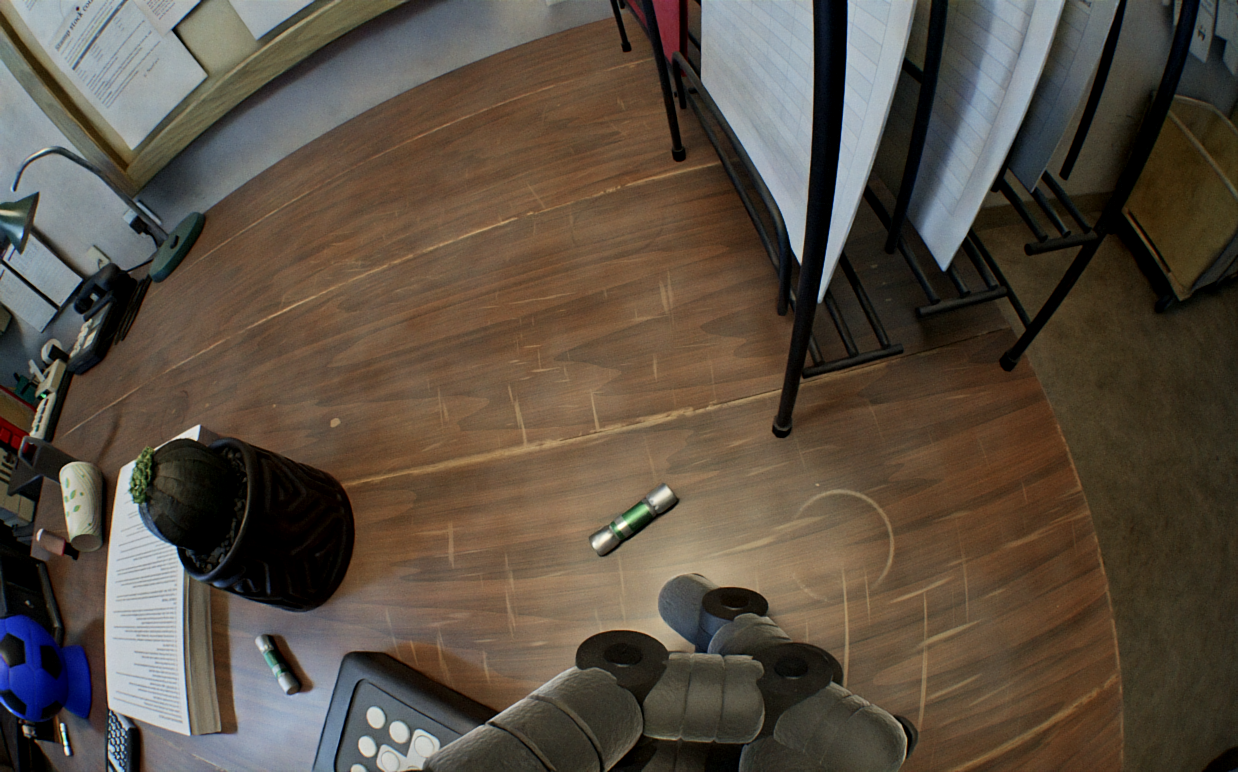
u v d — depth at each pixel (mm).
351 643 279
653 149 418
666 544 261
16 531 1059
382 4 528
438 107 593
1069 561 176
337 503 314
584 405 315
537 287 374
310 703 263
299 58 565
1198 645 363
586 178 422
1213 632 341
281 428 389
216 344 496
